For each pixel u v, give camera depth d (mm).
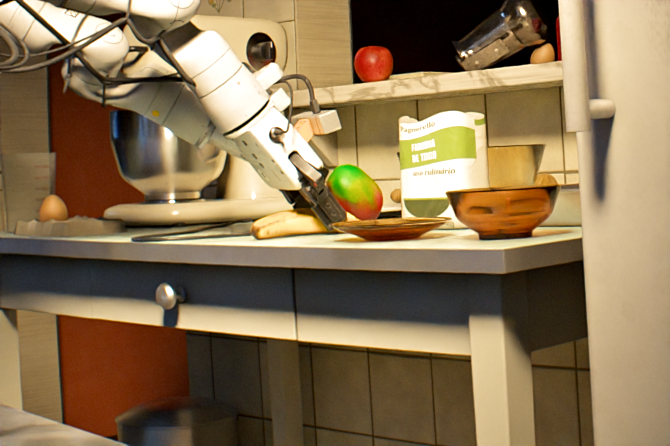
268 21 2206
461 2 5058
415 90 2083
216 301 1532
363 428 2321
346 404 2353
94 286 1707
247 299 1494
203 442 2330
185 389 3794
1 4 1392
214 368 2611
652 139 1142
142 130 1972
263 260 1403
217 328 1528
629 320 1145
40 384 3222
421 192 1566
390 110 2321
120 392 3610
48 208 1799
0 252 1785
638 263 1143
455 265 1222
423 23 4868
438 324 1301
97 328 3582
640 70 1155
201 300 1551
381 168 2327
